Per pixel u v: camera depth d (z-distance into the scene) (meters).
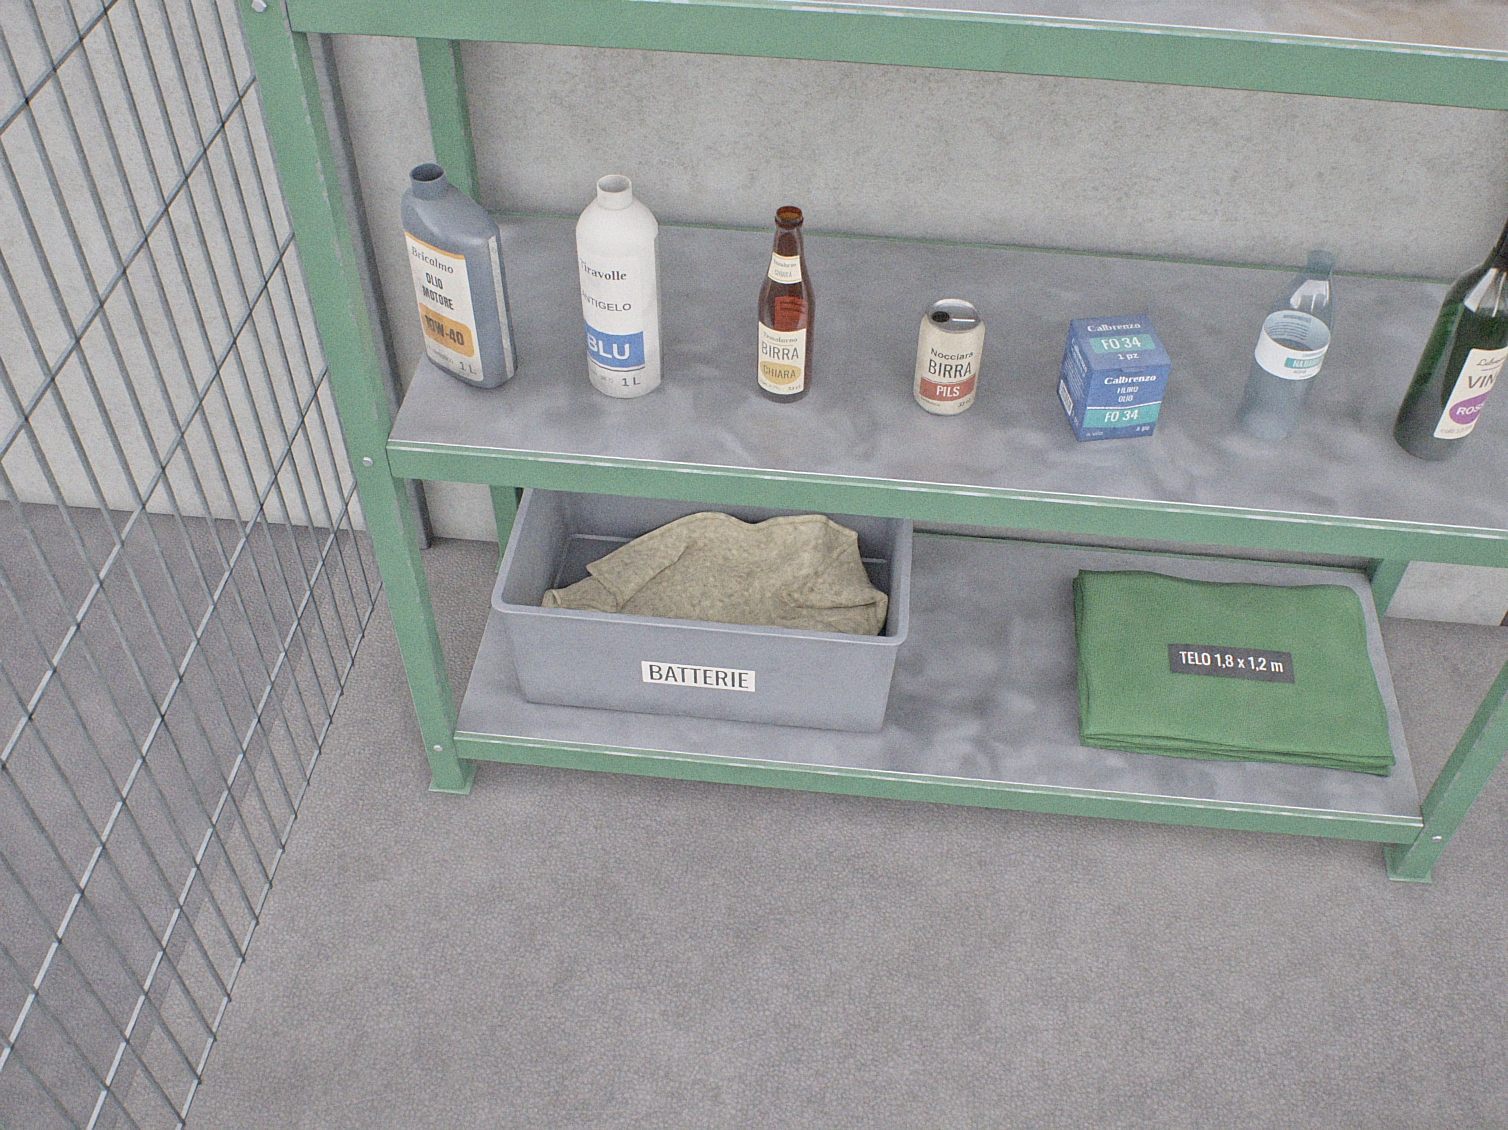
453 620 2.185
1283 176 1.700
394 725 2.053
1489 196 1.687
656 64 1.683
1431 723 2.071
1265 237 1.761
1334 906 1.871
